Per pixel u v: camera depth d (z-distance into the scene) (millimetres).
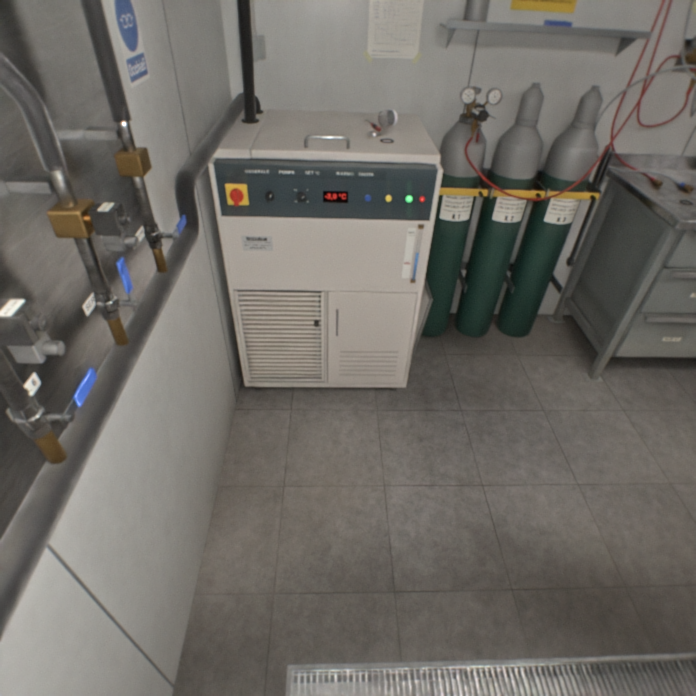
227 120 1452
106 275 842
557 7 1724
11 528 511
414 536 1618
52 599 694
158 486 1133
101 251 822
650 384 2278
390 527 1641
